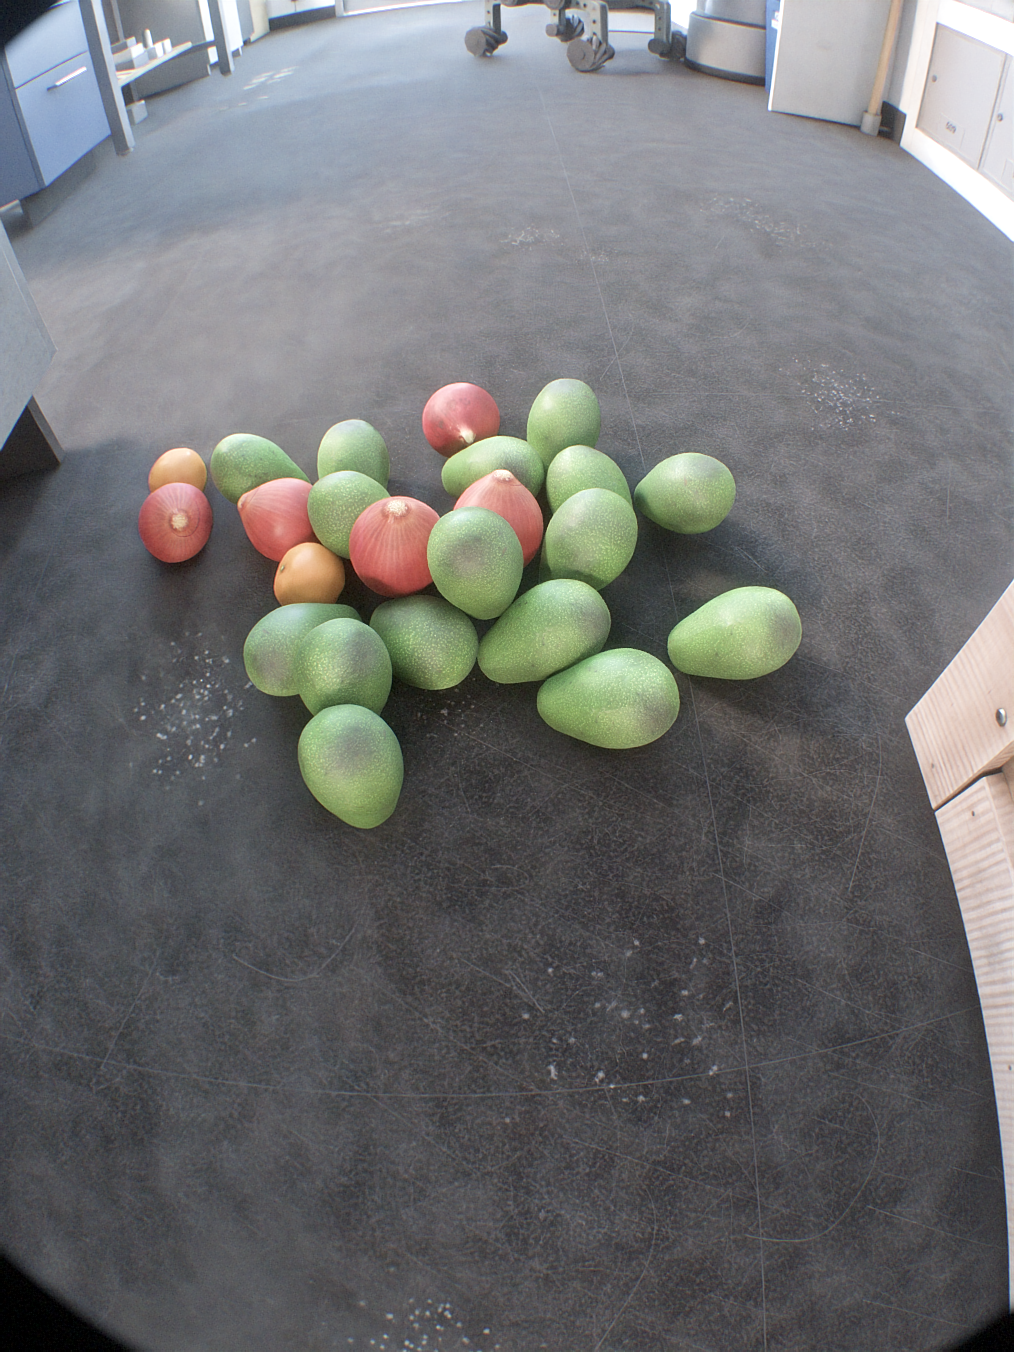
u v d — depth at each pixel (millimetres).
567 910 443
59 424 731
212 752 501
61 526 634
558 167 1068
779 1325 279
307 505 528
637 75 1546
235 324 812
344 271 868
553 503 566
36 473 684
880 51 1177
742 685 526
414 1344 280
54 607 577
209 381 745
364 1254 317
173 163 1309
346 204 1008
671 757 497
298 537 549
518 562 470
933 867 445
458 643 481
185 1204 323
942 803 437
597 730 461
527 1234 329
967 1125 342
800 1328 276
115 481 663
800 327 783
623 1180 348
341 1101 374
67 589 588
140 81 2046
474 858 462
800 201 1019
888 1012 394
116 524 629
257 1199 332
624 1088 380
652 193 1001
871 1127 352
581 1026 403
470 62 1677
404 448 664
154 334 821
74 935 420
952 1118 347
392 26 2388
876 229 978
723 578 578
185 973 413
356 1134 363
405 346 757
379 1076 384
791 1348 267
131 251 1005
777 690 523
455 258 871
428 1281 308
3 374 550
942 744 433
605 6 1395
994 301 876
